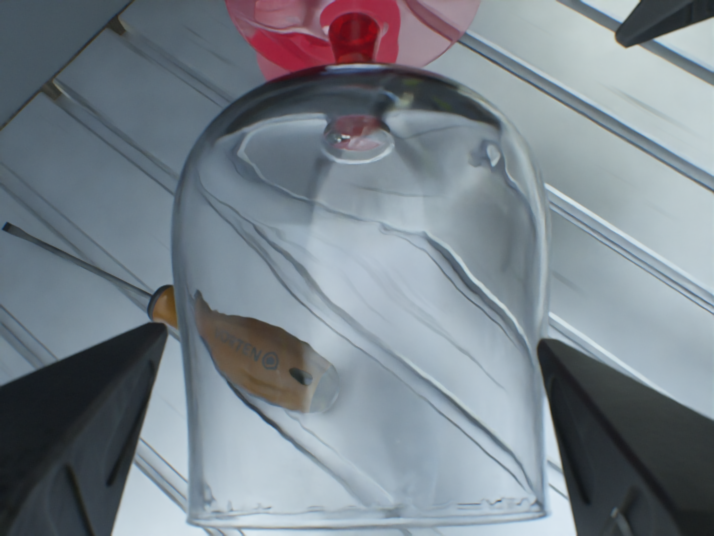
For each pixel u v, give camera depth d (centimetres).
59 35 33.6
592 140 30.9
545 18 33.4
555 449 26.4
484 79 32.5
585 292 28.5
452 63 33.0
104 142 33.2
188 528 26.6
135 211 31.7
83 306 30.3
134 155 34.2
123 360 10.1
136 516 27.0
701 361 27.1
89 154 33.0
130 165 32.6
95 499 8.7
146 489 27.3
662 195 29.7
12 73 32.6
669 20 13.3
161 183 33.5
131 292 31.6
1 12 30.1
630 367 27.3
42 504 7.1
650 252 28.9
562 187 30.2
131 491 27.3
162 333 11.6
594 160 30.5
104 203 32.0
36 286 30.9
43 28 32.5
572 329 28.1
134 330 11.5
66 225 33.2
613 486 8.4
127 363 10.0
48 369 9.7
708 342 27.3
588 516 9.2
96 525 8.7
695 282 28.3
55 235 31.7
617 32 13.8
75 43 34.8
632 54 32.3
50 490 7.4
